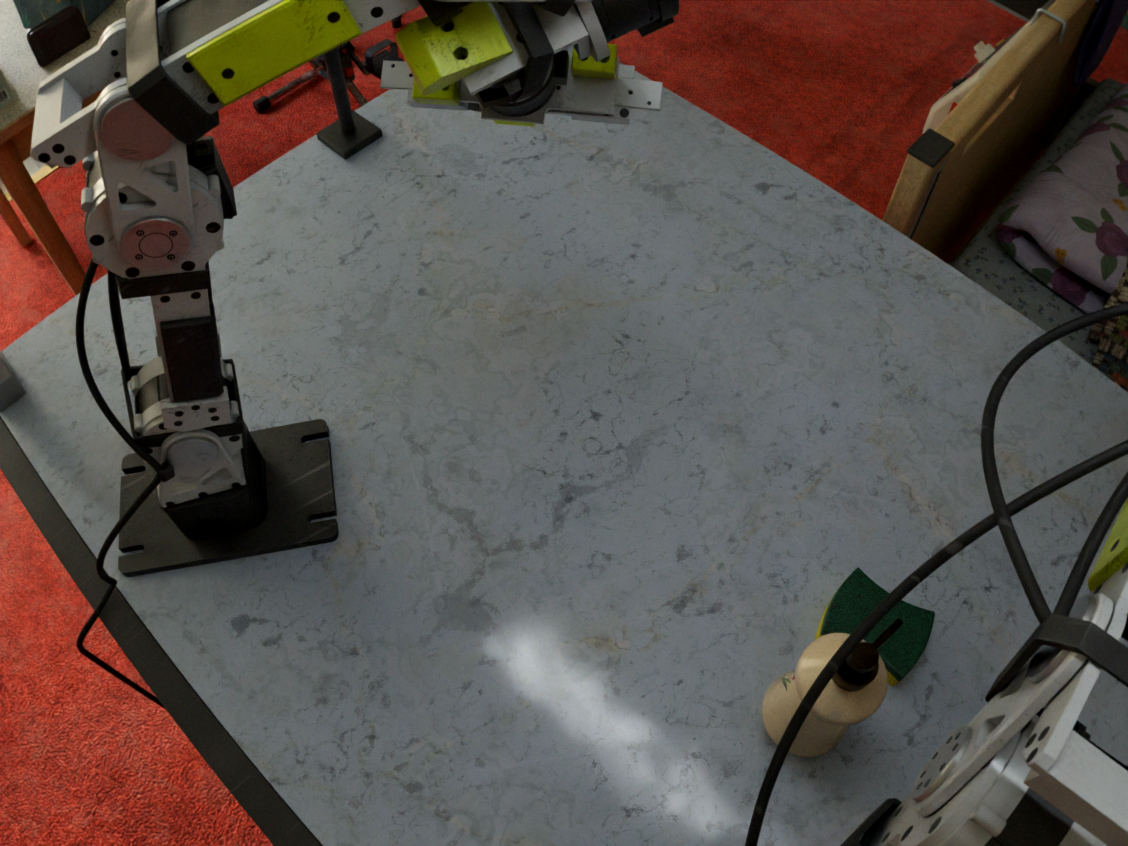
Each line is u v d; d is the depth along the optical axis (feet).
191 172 1.613
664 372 2.938
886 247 3.232
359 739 2.328
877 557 2.593
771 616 2.504
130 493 2.673
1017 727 1.044
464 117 3.605
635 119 3.593
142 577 2.564
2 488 5.820
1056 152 4.689
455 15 1.501
